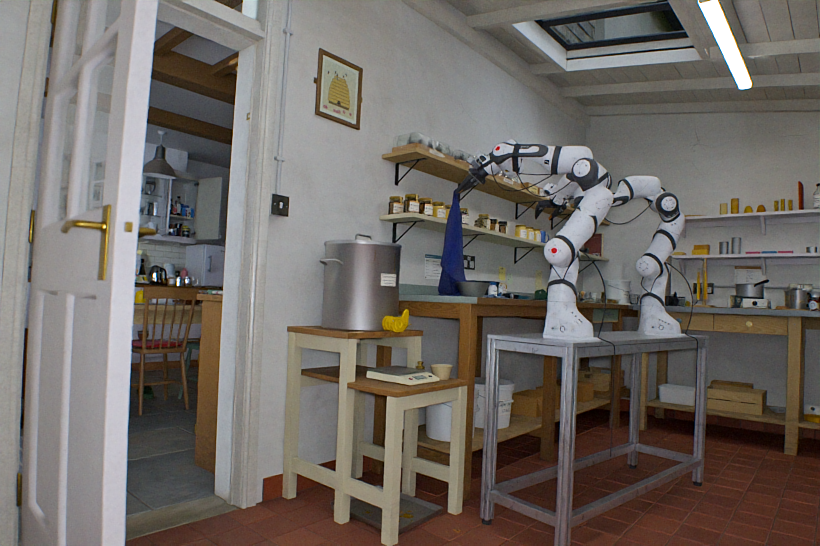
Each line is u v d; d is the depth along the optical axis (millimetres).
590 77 3979
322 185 2410
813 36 2717
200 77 3577
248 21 2138
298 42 2299
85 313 1162
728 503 2284
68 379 1223
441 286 2489
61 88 1429
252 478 2107
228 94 3751
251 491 2103
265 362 2180
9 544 1465
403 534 1918
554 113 4253
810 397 3515
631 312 3959
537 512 1844
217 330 2498
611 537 1934
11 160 1491
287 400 2239
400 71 2817
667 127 4274
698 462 2493
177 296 3670
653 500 2322
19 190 1498
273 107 2181
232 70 3570
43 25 1535
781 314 3146
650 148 4359
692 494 2401
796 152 3656
